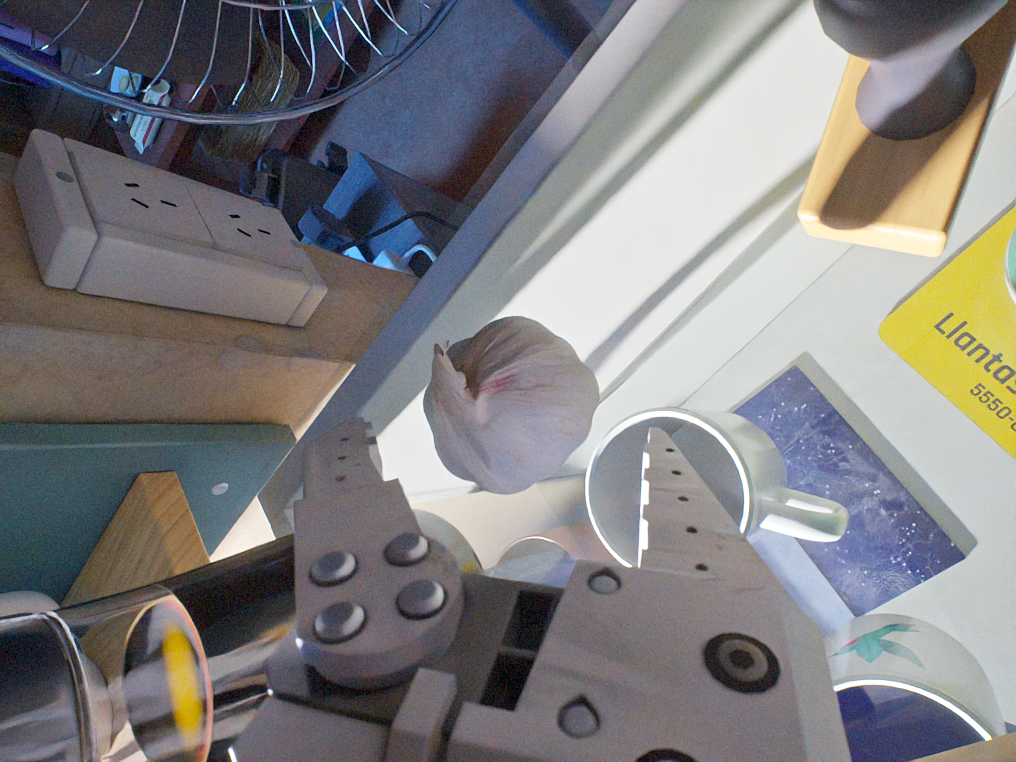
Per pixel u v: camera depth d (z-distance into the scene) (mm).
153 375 265
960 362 440
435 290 233
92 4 306
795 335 509
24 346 218
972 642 427
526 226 221
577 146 204
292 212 1166
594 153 212
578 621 73
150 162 1504
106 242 230
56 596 318
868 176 126
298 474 273
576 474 537
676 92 212
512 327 162
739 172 283
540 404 152
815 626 77
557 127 206
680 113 222
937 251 127
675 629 71
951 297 445
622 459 327
